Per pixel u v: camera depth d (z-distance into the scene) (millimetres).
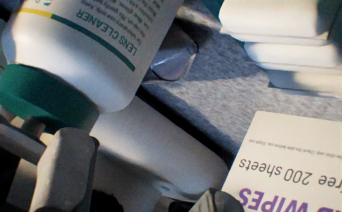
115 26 204
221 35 274
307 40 179
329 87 201
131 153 399
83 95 208
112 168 445
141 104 390
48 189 150
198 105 376
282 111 323
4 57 368
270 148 319
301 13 173
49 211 142
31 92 199
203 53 301
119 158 424
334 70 188
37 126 212
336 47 182
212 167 425
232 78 313
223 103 353
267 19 182
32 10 203
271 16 181
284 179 304
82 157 164
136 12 208
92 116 213
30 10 204
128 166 436
